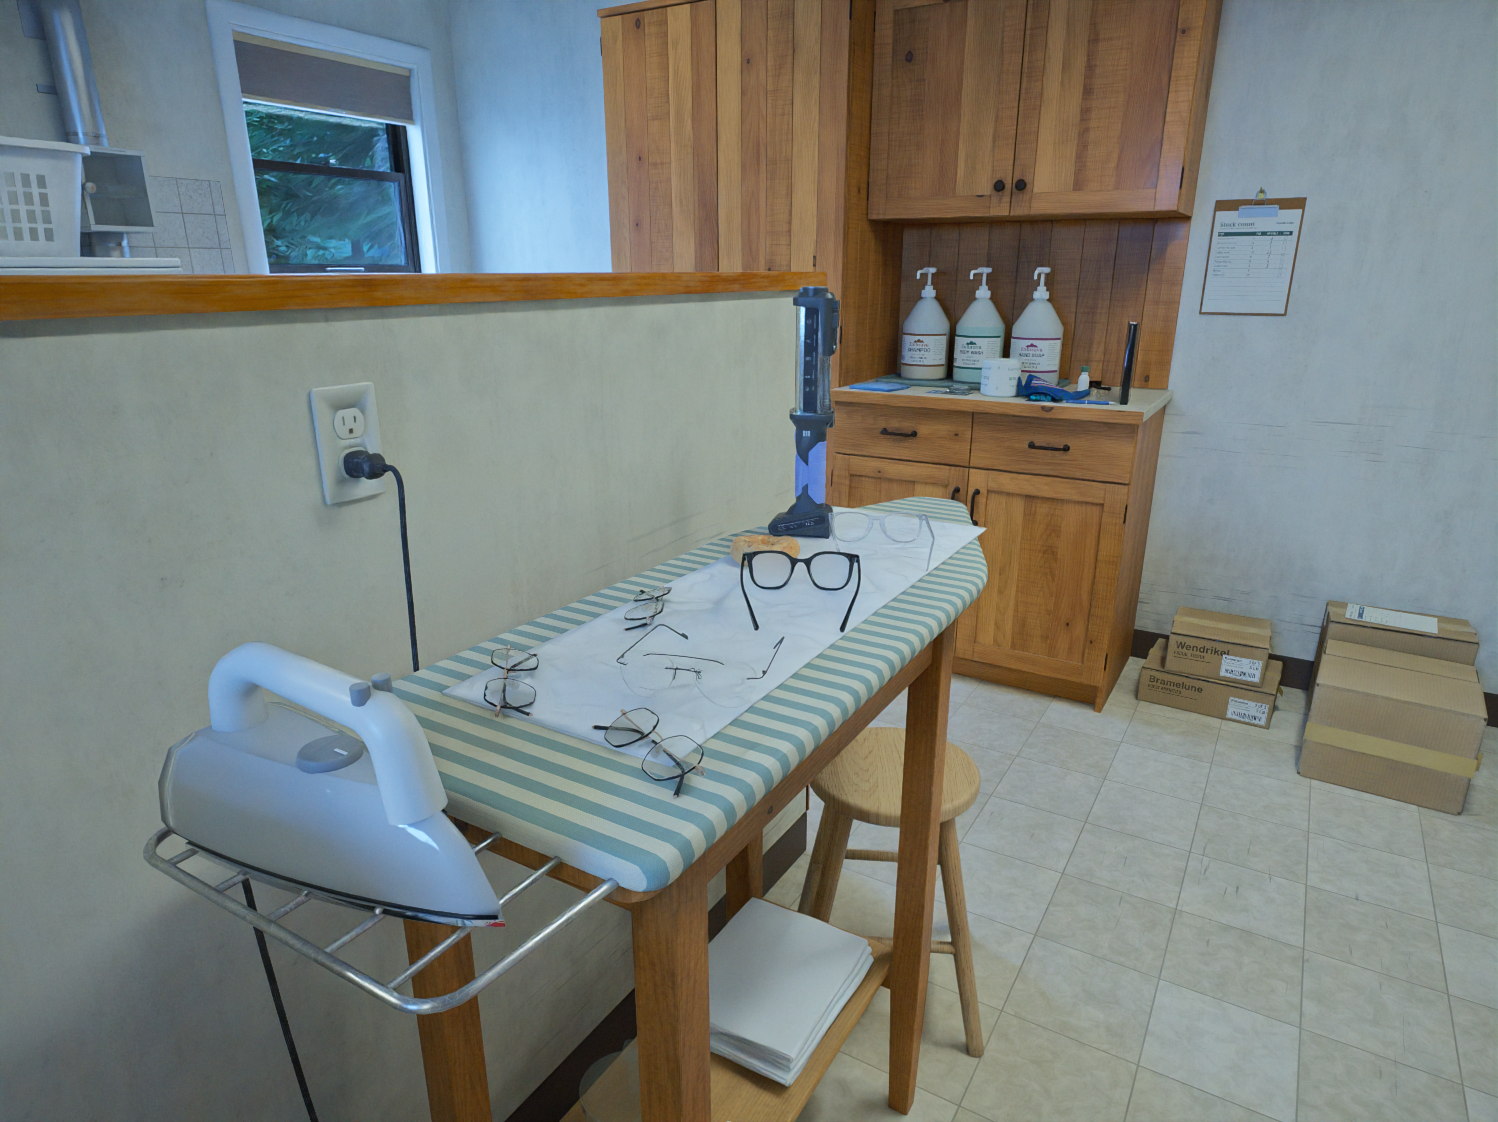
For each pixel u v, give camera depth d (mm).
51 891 753
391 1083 1114
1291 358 2674
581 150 3736
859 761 1592
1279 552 2827
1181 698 2751
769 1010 1217
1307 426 2700
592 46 3581
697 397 1435
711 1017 1205
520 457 1129
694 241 3038
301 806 599
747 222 2921
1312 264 2588
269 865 612
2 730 705
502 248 4089
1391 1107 1453
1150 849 2098
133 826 801
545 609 1213
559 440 1183
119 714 776
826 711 825
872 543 1313
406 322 957
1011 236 2965
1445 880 1993
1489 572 2570
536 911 1300
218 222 3230
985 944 1803
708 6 2794
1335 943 1806
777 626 1009
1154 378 2862
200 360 786
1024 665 2801
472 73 3914
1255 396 2747
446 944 565
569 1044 1422
